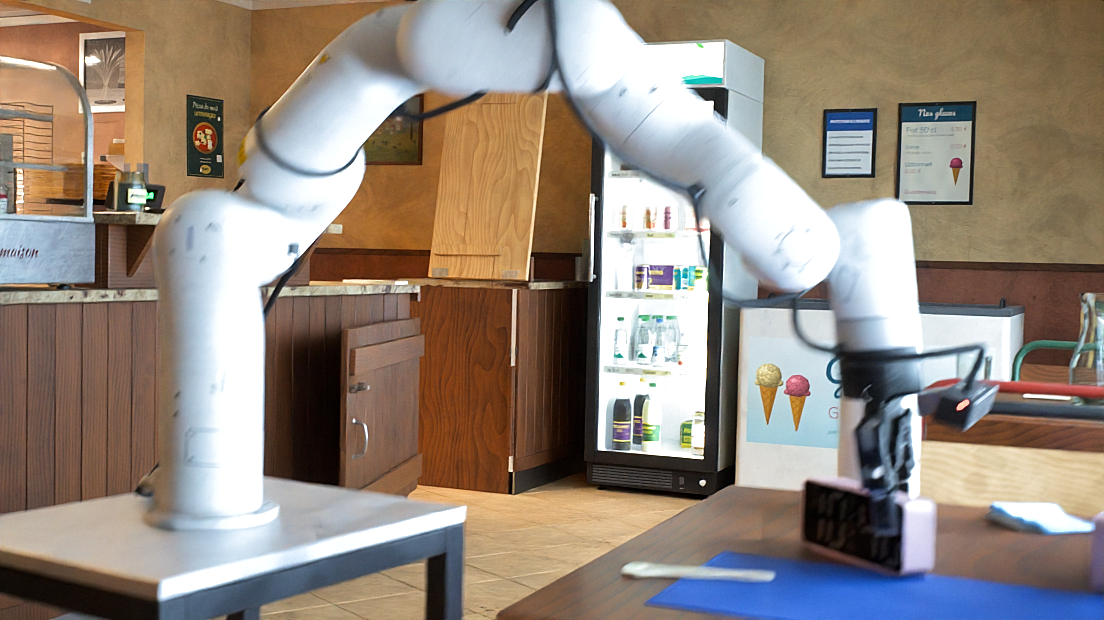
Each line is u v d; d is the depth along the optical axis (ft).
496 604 12.995
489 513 17.586
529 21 3.710
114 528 4.033
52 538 3.876
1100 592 3.861
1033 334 18.858
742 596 3.703
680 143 3.892
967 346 3.819
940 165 19.295
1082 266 18.555
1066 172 18.627
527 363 19.170
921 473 6.292
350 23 23.320
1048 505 4.964
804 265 3.769
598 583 3.831
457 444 19.331
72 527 4.034
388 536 4.175
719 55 18.416
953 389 3.853
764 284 4.047
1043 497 6.128
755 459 18.297
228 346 4.084
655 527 4.652
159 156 22.099
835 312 4.020
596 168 19.206
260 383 4.206
